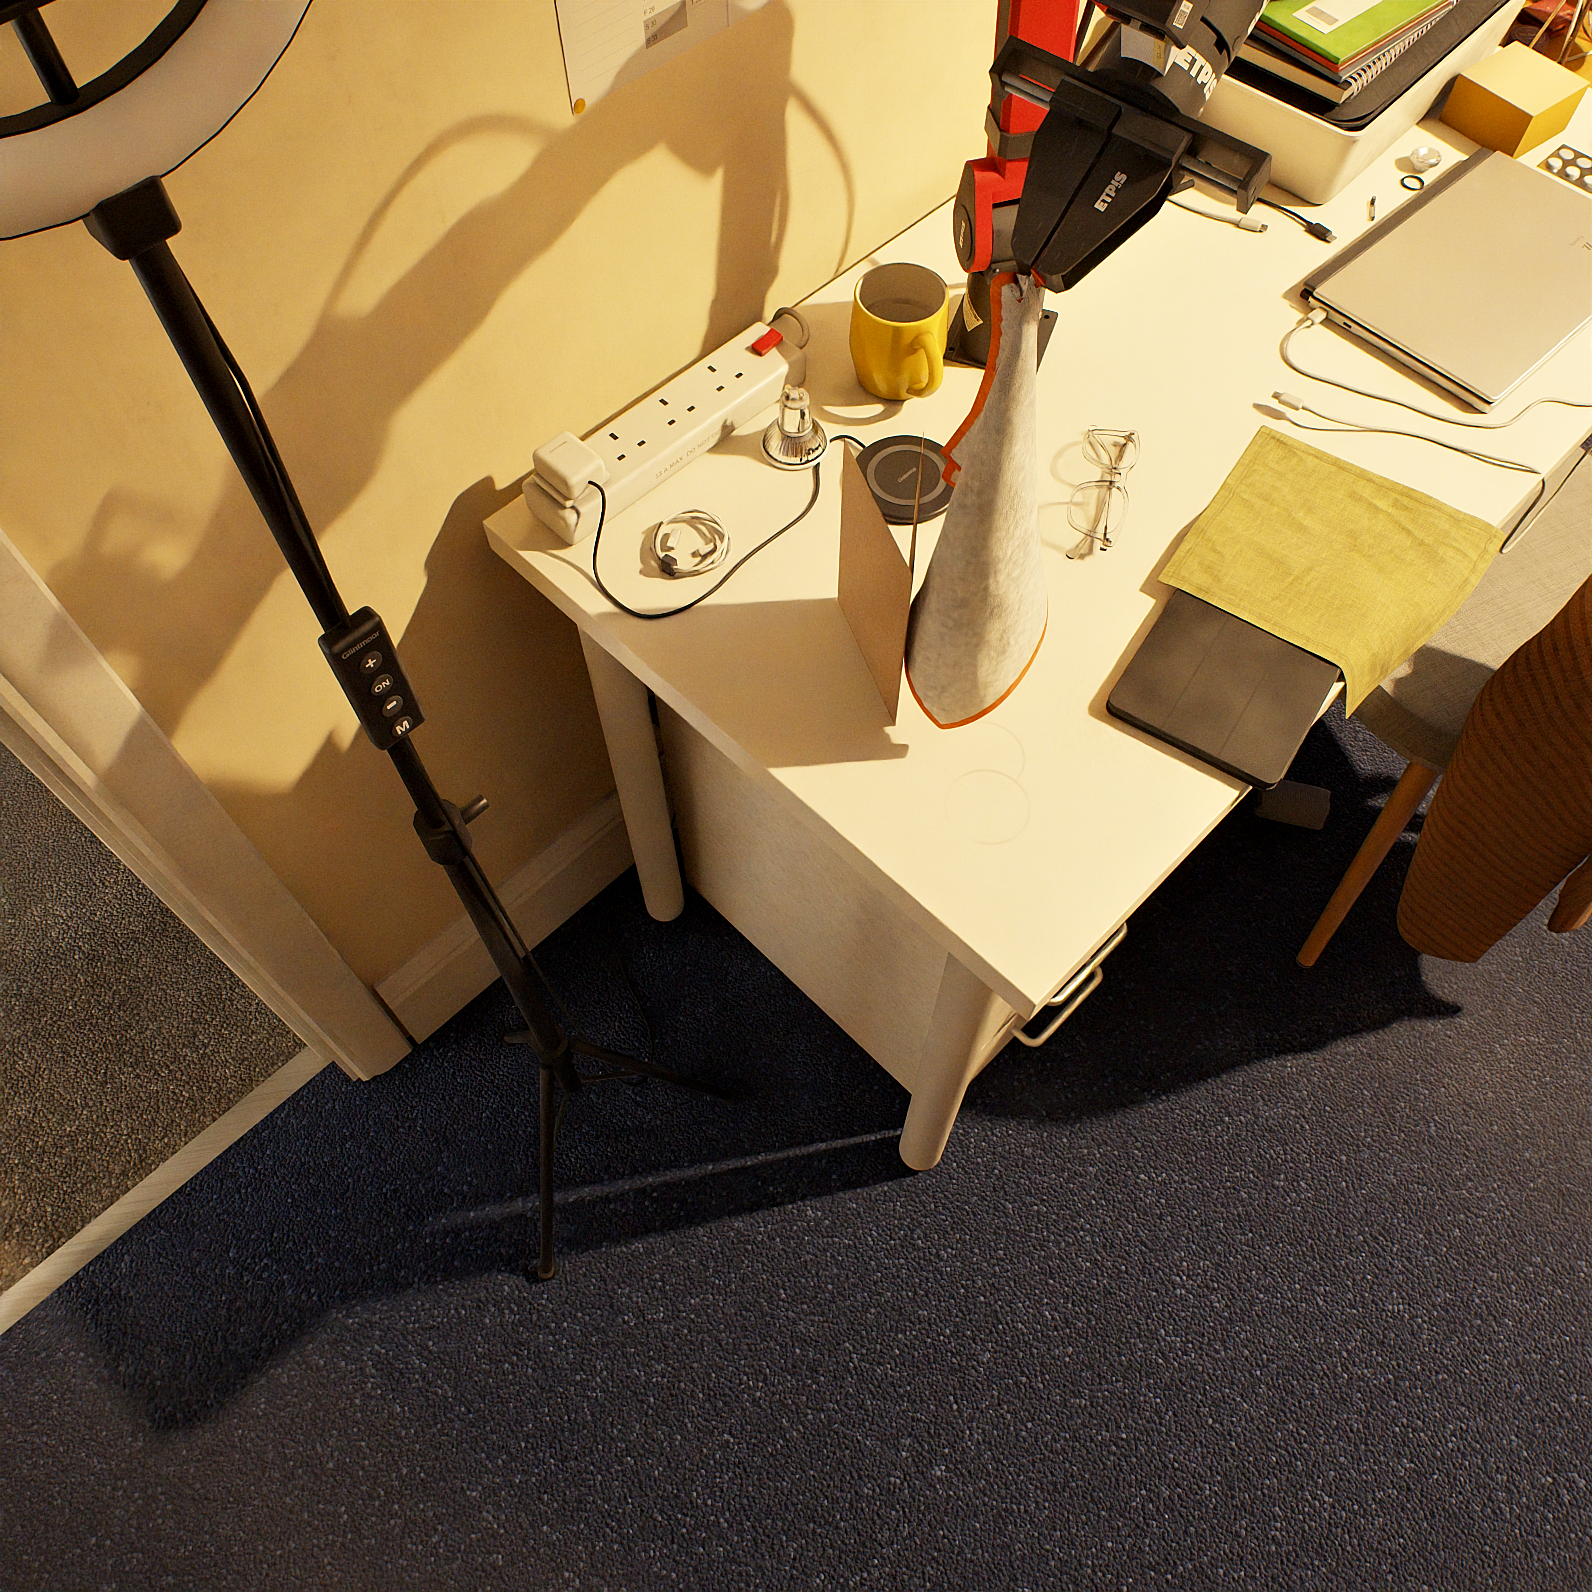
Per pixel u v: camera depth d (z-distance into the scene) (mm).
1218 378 1164
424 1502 1380
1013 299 683
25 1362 1451
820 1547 1357
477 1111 1587
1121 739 977
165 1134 1576
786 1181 1543
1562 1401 1421
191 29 445
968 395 1156
